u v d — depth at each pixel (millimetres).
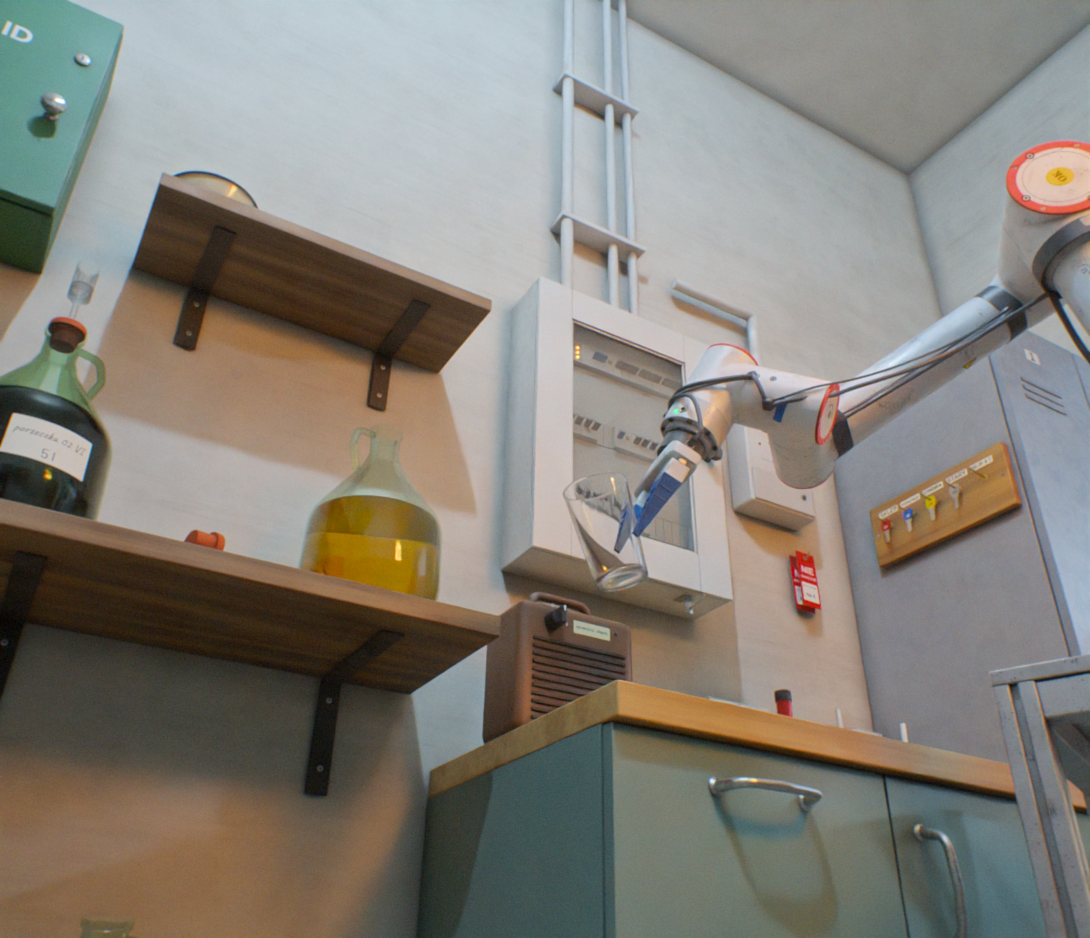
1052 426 1868
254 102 1797
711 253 2332
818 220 2662
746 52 2707
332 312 1590
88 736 1194
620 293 2092
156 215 1412
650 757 1035
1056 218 1144
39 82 1392
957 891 1116
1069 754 1050
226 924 1180
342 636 1230
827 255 2604
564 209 2046
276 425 1520
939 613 1832
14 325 1377
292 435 1527
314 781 1301
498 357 1826
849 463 2152
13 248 1381
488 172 2047
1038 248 1161
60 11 1467
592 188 2206
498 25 2301
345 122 1895
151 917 1144
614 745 1018
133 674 1252
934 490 1900
